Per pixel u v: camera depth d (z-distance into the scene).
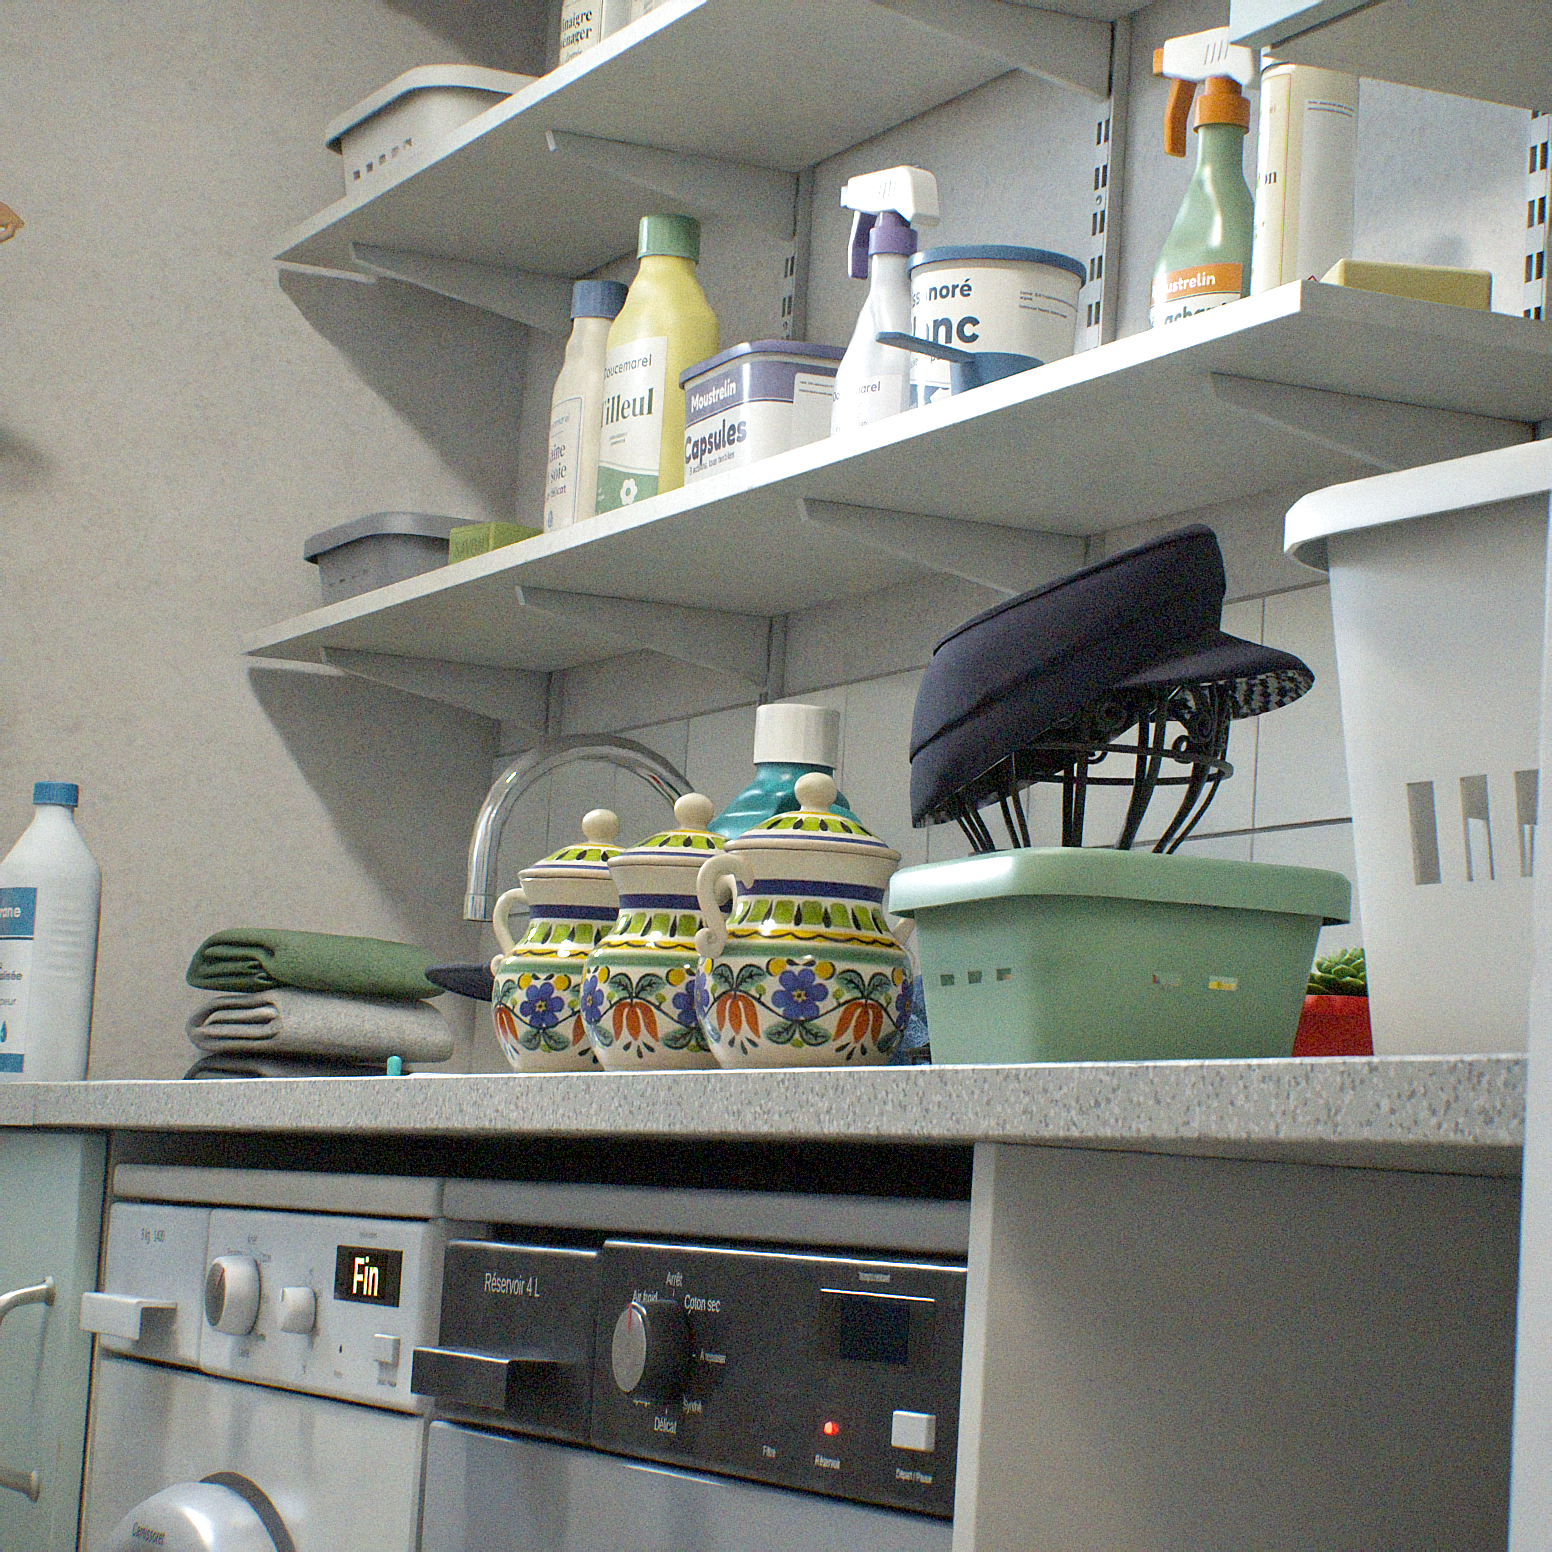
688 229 3.178
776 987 1.872
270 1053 3.552
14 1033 3.260
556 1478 1.975
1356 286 2.192
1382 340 2.169
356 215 3.563
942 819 2.047
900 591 3.110
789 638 3.283
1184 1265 1.607
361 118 3.630
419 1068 3.789
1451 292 2.196
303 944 3.471
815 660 3.235
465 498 3.850
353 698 3.789
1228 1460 1.608
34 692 3.665
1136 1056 1.656
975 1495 1.562
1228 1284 1.614
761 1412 1.766
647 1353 1.832
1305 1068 1.345
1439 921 1.505
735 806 2.835
